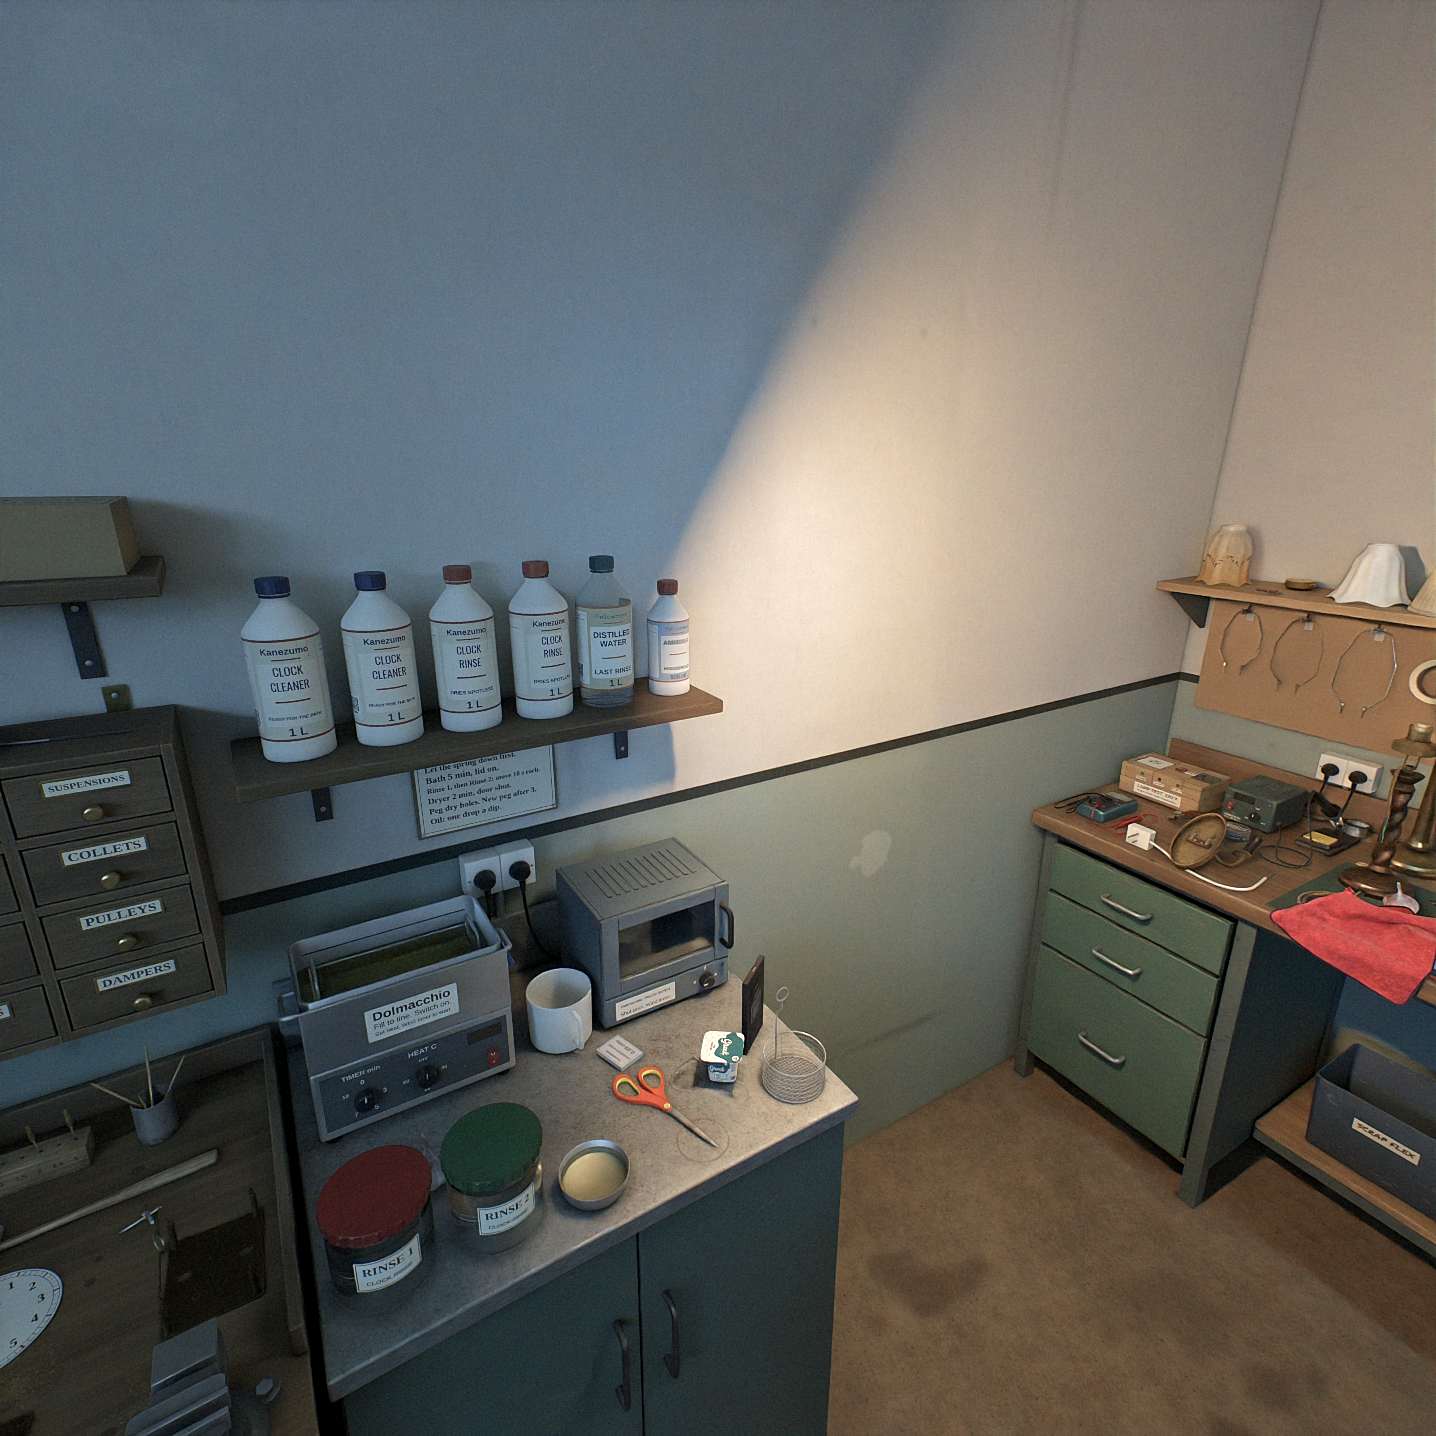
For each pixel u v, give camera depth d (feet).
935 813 6.624
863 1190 6.832
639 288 4.193
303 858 4.082
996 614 6.355
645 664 4.812
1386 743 6.628
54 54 2.921
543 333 4.004
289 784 3.335
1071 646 6.979
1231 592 6.753
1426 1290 6.152
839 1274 6.156
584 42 3.766
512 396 4.006
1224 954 6.069
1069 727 7.288
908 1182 6.909
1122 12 5.373
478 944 3.950
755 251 4.474
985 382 5.628
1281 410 6.947
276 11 3.189
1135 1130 7.463
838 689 5.688
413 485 3.878
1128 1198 6.801
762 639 5.218
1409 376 6.221
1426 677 6.346
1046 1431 5.233
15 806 2.943
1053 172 5.435
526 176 3.783
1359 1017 7.207
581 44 3.762
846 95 4.512
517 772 4.539
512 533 4.186
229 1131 3.754
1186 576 7.610
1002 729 6.787
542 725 3.965
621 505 4.459
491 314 3.858
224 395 3.410
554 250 3.930
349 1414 2.910
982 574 6.145
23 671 3.317
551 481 4.220
